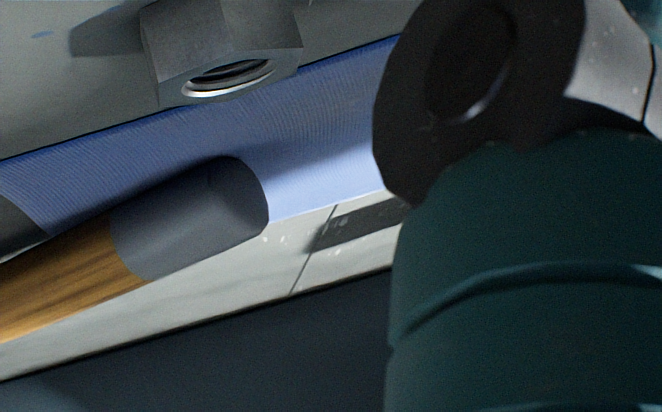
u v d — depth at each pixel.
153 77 0.268
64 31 0.258
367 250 0.733
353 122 0.413
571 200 0.096
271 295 0.801
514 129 0.102
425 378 0.098
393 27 0.328
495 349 0.093
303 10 0.293
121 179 0.391
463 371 0.094
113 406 0.815
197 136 0.370
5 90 0.281
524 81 0.103
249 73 0.276
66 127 0.323
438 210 0.104
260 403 0.826
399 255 0.110
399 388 0.101
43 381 0.814
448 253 0.101
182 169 0.403
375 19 0.317
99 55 0.279
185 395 0.822
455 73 0.110
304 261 0.697
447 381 0.095
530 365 0.091
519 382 0.090
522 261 0.095
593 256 0.094
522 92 0.103
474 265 0.097
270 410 0.826
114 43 0.275
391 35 0.334
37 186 0.367
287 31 0.261
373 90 0.381
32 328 0.428
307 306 0.843
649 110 0.104
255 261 0.643
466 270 0.098
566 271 0.094
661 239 0.095
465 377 0.093
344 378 0.835
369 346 0.842
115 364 0.821
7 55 0.261
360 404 0.833
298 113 0.380
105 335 0.745
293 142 0.414
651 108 0.104
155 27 0.258
